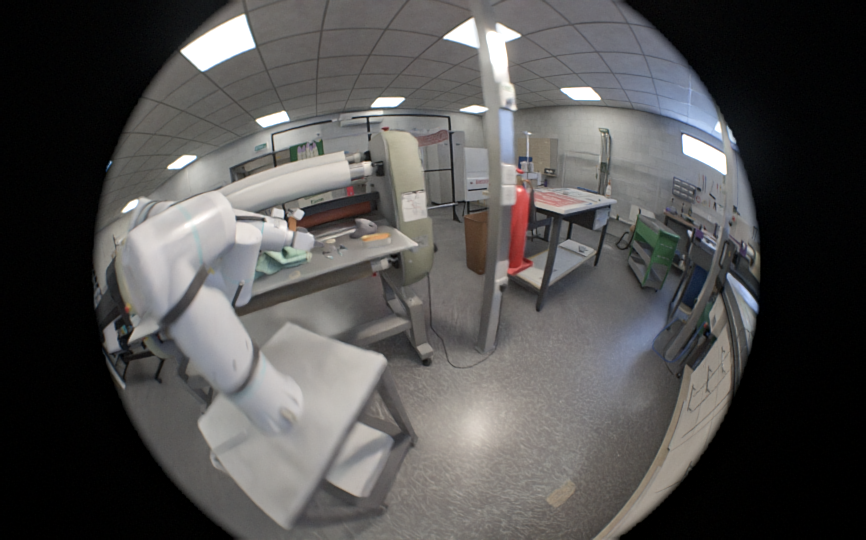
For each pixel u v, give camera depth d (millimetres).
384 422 748
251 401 212
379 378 420
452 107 4235
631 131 1853
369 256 641
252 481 120
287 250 650
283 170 782
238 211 381
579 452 552
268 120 2468
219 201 198
